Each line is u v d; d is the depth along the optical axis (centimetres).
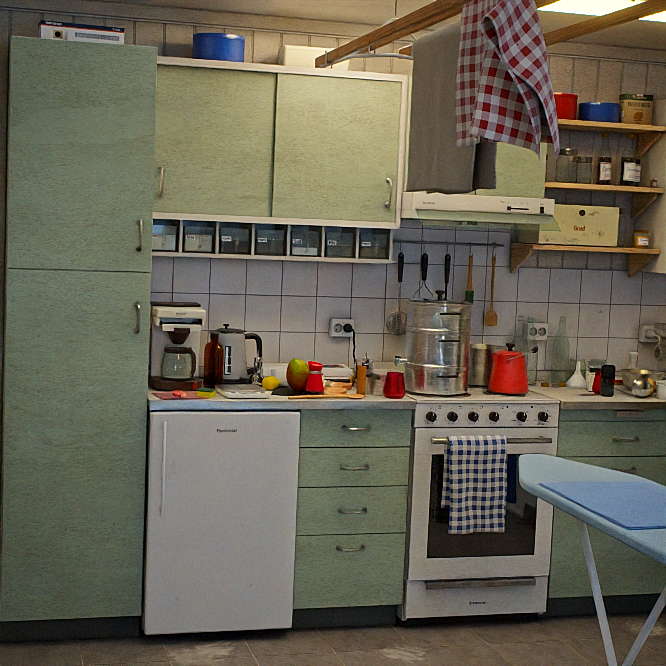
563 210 514.6
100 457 439.3
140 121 431.4
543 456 372.5
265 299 507.8
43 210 425.7
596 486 328.9
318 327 514.9
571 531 491.3
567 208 515.0
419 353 476.5
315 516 462.6
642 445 495.9
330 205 479.6
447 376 471.3
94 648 442.3
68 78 423.6
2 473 441.0
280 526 455.4
